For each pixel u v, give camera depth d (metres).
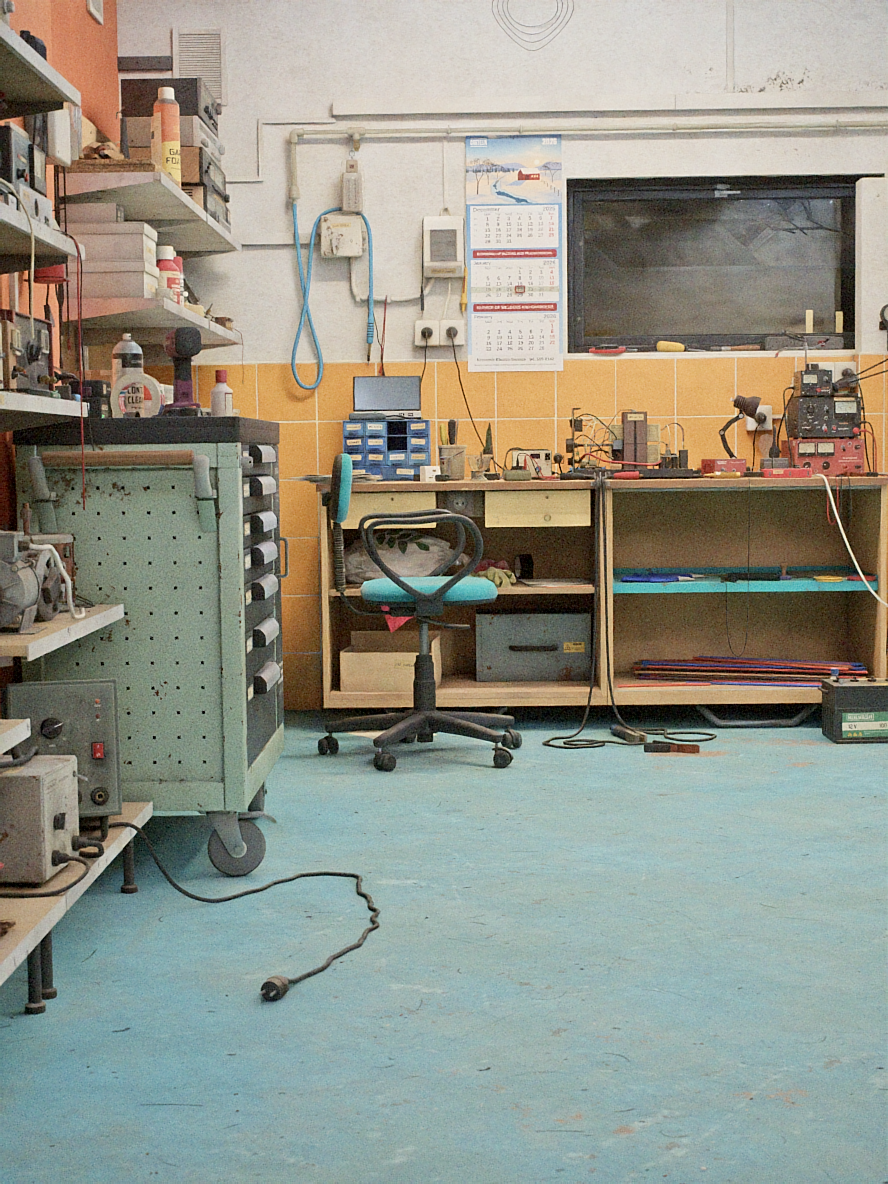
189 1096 2.555
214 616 3.795
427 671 5.365
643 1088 2.565
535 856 4.050
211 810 3.813
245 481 3.885
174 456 3.655
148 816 3.739
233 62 6.273
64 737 3.340
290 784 4.976
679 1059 2.685
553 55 6.254
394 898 3.682
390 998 3.004
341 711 6.385
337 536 5.309
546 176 6.274
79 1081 2.622
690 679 6.071
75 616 3.372
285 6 6.256
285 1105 2.515
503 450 6.350
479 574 5.979
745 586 5.845
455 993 3.028
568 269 6.416
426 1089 2.572
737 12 6.234
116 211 4.678
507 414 6.340
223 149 6.069
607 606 5.773
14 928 2.777
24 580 3.140
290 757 5.422
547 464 6.136
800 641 6.325
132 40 6.272
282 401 6.349
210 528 3.773
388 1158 2.321
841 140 6.261
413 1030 2.836
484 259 6.298
